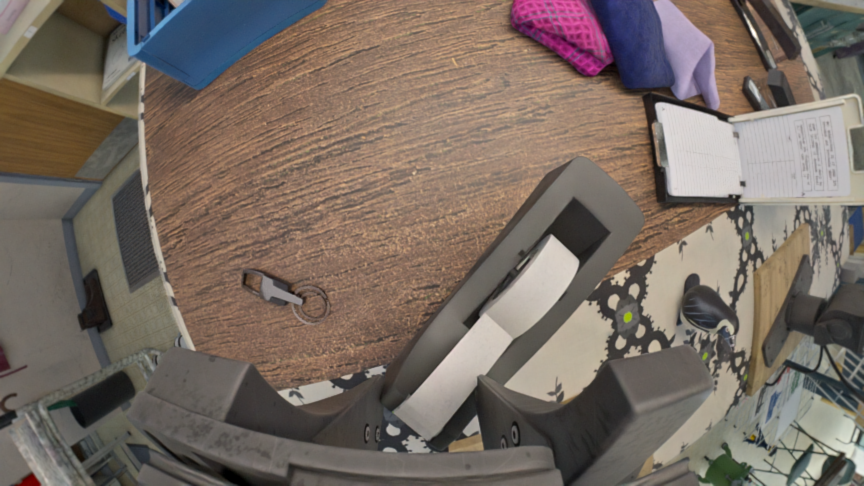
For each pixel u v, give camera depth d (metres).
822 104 0.129
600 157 0.267
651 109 0.251
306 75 0.255
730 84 0.263
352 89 0.257
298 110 0.257
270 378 0.274
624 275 0.276
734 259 0.280
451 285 0.271
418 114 0.260
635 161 0.268
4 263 0.583
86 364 0.977
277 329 0.270
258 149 0.258
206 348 0.270
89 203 1.116
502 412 0.093
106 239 1.140
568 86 0.261
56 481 0.302
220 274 0.265
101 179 1.083
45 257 0.852
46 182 0.688
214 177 0.259
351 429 0.084
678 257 0.277
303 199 0.263
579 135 0.265
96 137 0.789
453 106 0.261
